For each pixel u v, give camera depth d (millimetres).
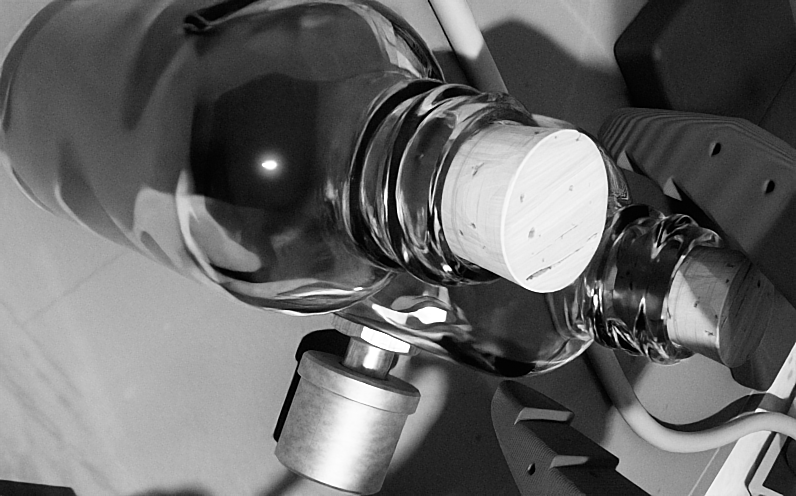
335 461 191
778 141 111
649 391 307
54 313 168
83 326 172
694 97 259
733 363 122
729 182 114
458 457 250
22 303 163
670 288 122
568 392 276
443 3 205
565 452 131
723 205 114
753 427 337
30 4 152
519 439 135
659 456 322
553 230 90
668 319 123
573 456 131
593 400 286
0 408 164
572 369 275
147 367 183
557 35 240
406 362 229
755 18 274
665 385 313
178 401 190
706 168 117
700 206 117
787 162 108
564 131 88
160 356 185
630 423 295
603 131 136
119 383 180
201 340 190
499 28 226
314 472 191
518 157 86
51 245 165
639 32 251
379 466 195
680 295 121
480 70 216
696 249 124
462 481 253
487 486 261
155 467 189
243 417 201
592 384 283
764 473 380
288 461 194
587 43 248
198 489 197
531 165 86
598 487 127
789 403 400
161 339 184
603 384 282
